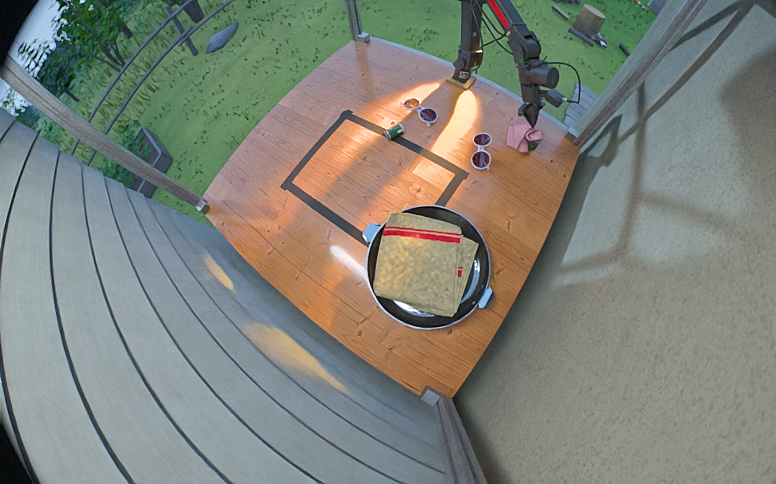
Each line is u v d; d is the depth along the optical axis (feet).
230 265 2.657
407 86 2.709
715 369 0.371
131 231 1.254
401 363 2.039
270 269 2.236
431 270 2.082
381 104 2.645
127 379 0.470
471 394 2.518
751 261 0.347
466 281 2.119
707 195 0.717
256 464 0.663
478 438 1.732
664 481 0.282
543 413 1.281
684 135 1.003
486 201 2.355
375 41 2.965
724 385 0.292
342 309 2.150
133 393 0.452
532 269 3.206
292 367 1.705
